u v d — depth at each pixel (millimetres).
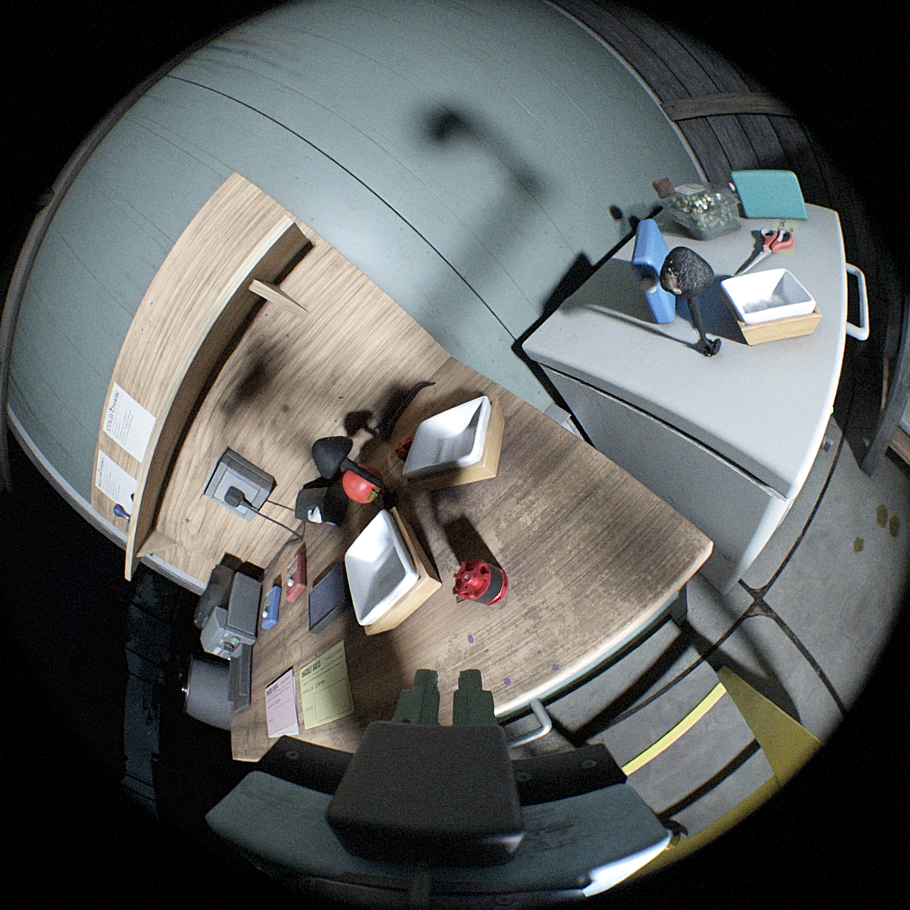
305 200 387
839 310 95
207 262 354
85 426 359
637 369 325
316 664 315
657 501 179
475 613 229
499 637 200
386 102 303
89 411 355
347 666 280
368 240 468
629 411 382
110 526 487
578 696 687
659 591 143
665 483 459
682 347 287
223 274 380
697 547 140
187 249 321
